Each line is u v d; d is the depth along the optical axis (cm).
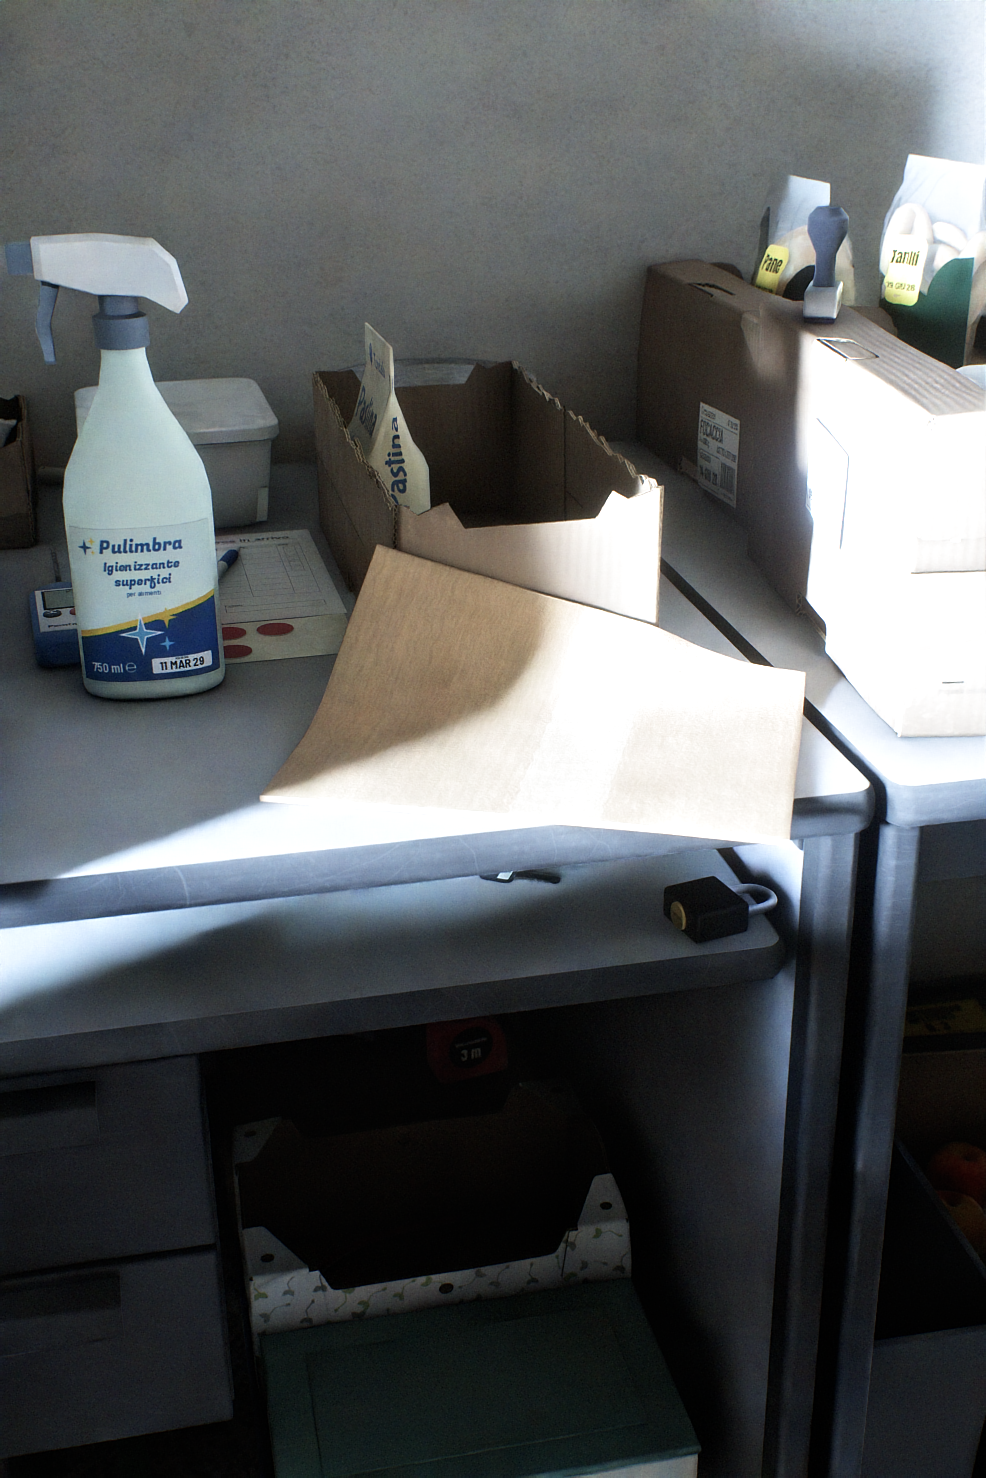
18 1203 98.2
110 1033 90.3
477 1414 121.4
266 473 137.8
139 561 100.7
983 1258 158.5
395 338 157.3
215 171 148.3
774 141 157.7
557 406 123.9
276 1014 91.9
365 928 99.8
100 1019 91.2
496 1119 151.1
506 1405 122.1
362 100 148.6
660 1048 131.1
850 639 104.9
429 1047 159.8
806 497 112.6
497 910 101.6
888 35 156.1
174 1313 103.6
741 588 123.1
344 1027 93.0
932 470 91.4
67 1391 104.2
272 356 155.5
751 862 106.2
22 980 94.9
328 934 99.2
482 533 99.8
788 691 103.5
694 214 158.7
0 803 91.5
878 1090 101.1
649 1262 140.6
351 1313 131.6
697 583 124.2
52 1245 99.8
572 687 102.8
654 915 100.8
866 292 165.2
